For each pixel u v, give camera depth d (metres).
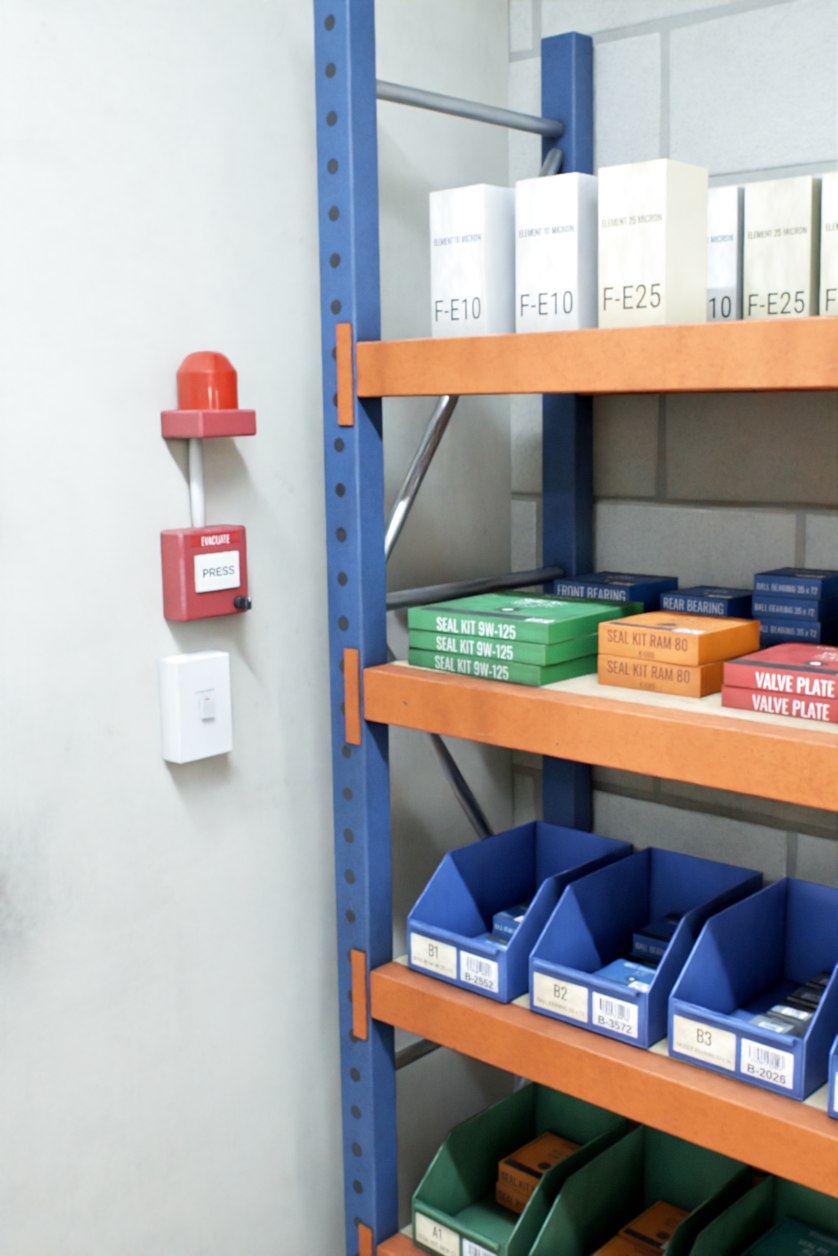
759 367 1.165
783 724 1.240
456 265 1.470
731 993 1.452
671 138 1.707
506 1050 1.468
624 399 1.805
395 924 1.861
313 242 1.630
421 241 1.768
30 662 1.400
